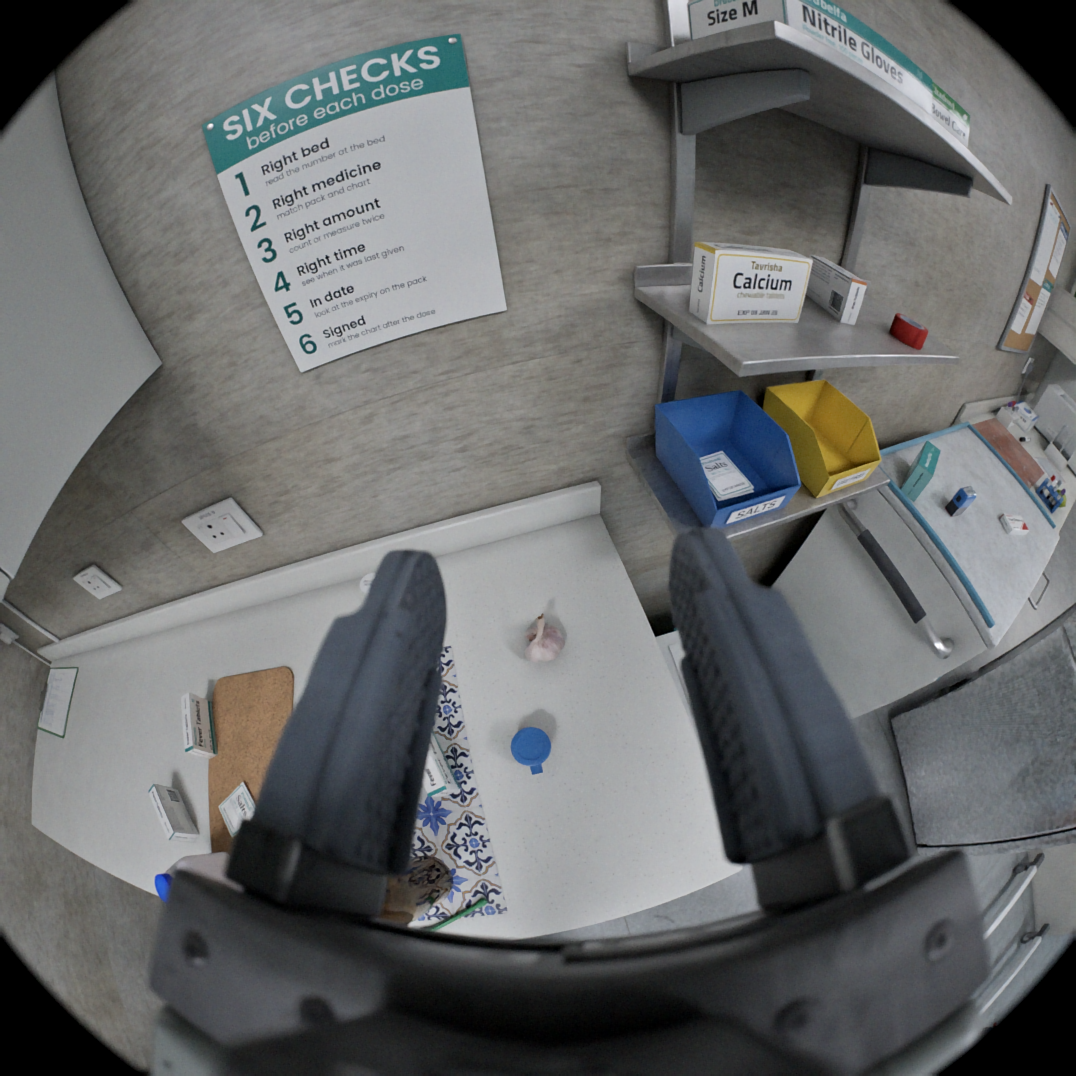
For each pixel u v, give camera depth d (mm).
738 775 51
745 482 479
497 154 238
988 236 262
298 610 597
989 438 688
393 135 197
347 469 475
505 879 336
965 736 597
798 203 295
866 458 462
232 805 372
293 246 246
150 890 239
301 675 520
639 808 376
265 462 423
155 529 425
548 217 298
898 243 325
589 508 636
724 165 262
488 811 391
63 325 121
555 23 131
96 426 180
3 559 80
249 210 201
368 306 320
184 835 309
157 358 259
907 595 464
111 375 194
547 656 484
